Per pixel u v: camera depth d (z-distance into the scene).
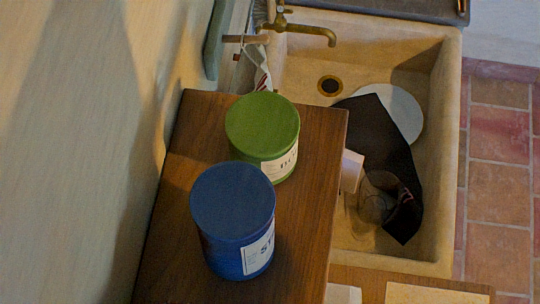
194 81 1.077
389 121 2.042
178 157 0.942
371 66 2.140
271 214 0.741
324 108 0.975
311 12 2.005
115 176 0.729
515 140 2.776
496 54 2.786
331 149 0.945
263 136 0.854
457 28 2.016
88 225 0.661
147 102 0.817
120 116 0.718
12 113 0.466
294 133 0.854
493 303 1.565
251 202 0.748
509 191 2.672
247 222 0.738
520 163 2.727
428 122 2.042
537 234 2.587
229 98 0.984
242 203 0.748
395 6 1.995
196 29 1.036
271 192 0.753
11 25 0.446
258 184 0.758
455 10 1.987
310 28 1.671
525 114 2.832
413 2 2.001
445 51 1.951
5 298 0.491
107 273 0.746
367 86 2.091
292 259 0.874
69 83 0.563
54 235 0.575
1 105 0.448
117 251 0.774
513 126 2.806
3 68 0.443
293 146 0.867
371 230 1.895
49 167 0.545
